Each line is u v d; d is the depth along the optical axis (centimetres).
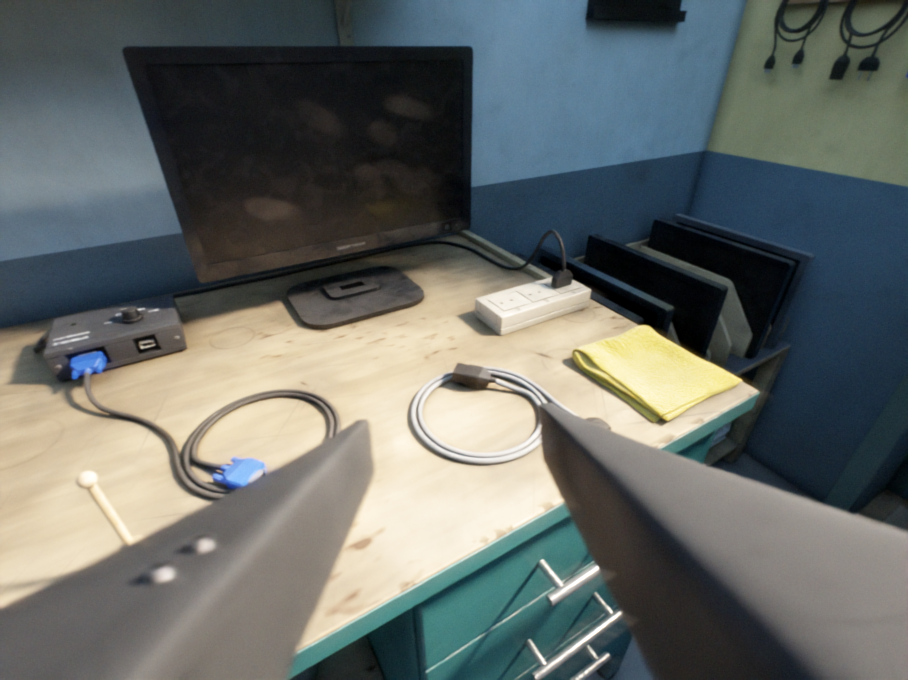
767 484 146.8
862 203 112.2
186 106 55.2
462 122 74.3
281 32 73.1
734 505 5.5
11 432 52.4
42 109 63.3
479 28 88.7
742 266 119.3
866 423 124.6
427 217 79.0
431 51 66.5
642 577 5.7
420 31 83.5
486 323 72.2
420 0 81.2
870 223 112.0
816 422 135.5
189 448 49.7
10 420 54.1
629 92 114.9
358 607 36.1
